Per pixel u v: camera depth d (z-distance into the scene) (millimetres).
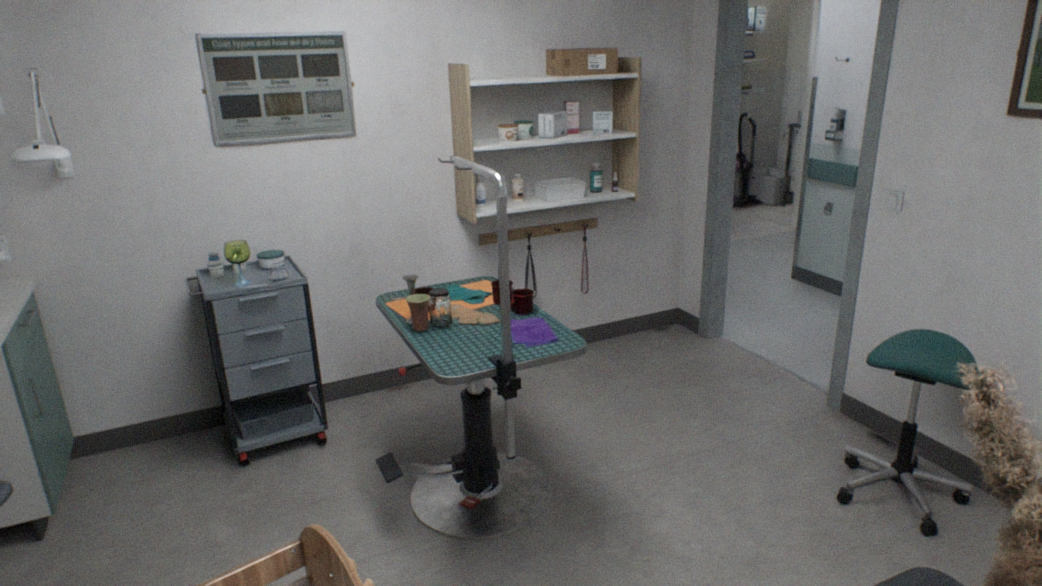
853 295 3349
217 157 3198
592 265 4260
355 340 3746
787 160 7553
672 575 2505
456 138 3585
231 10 3051
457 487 2971
